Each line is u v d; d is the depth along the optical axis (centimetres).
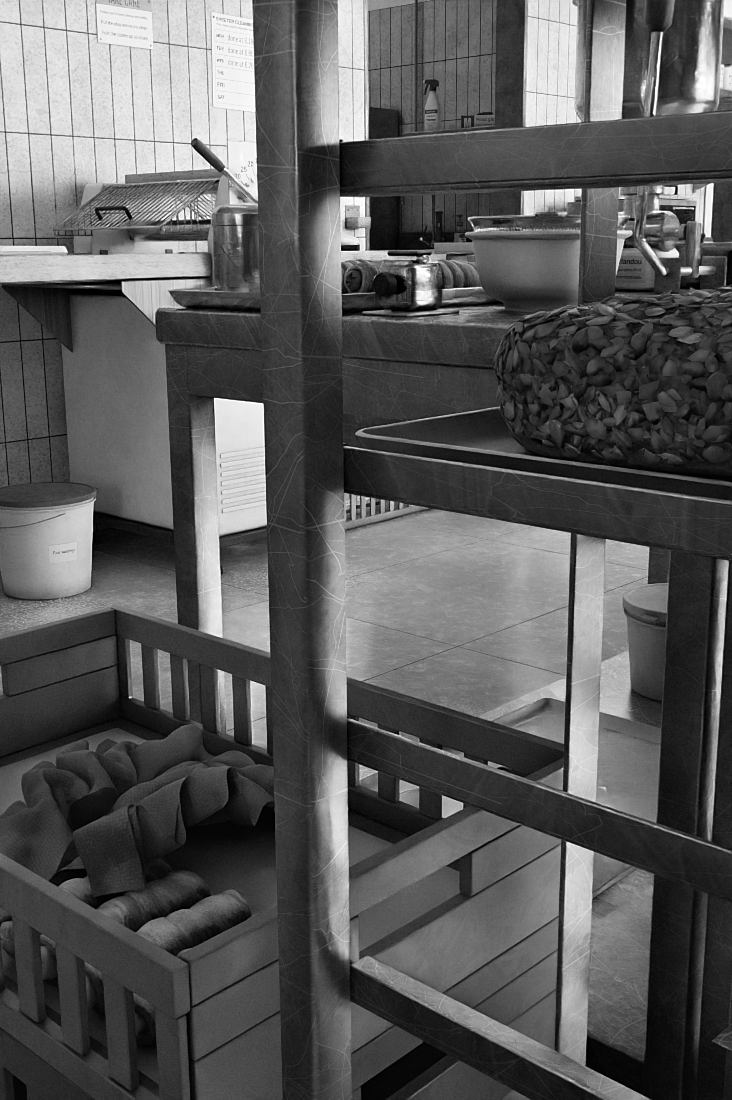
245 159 339.4
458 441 55.4
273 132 46.0
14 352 382.6
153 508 369.0
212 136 424.1
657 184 40.9
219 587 148.6
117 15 389.8
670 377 47.8
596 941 133.2
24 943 78.3
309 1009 54.0
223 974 69.8
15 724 126.6
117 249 387.4
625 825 43.7
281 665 51.1
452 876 101.6
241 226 135.6
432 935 83.8
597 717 71.2
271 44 45.3
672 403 47.8
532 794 46.4
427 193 47.0
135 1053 72.5
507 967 91.3
